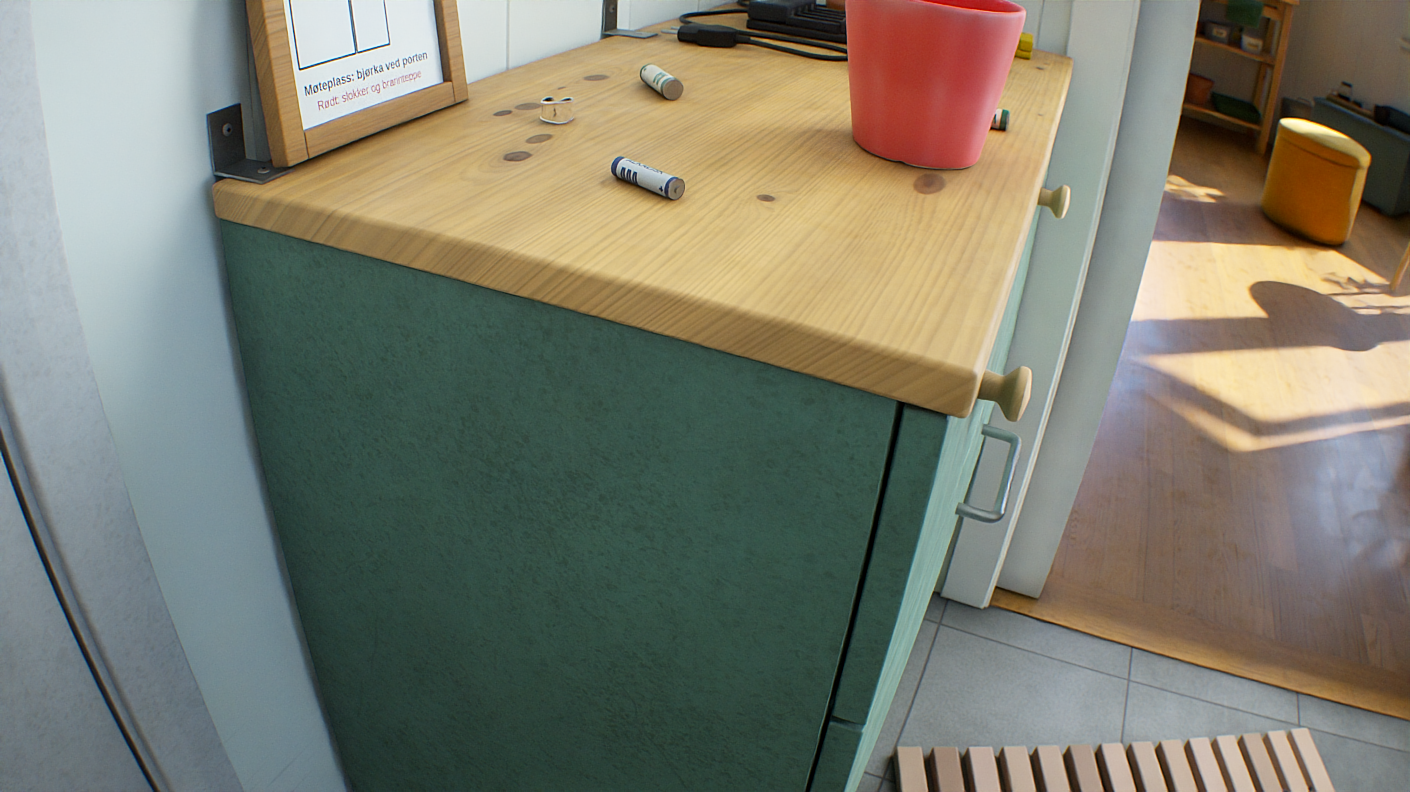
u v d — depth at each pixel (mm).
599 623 468
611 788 537
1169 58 942
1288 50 4131
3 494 379
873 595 388
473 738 579
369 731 645
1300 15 3993
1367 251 3014
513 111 567
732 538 404
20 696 403
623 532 430
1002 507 729
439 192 439
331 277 441
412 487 484
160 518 486
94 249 401
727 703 455
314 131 468
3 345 352
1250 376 2023
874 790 1062
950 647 1273
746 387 366
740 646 432
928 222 441
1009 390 517
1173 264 2604
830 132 563
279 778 639
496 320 406
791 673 426
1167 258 2641
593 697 499
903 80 484
